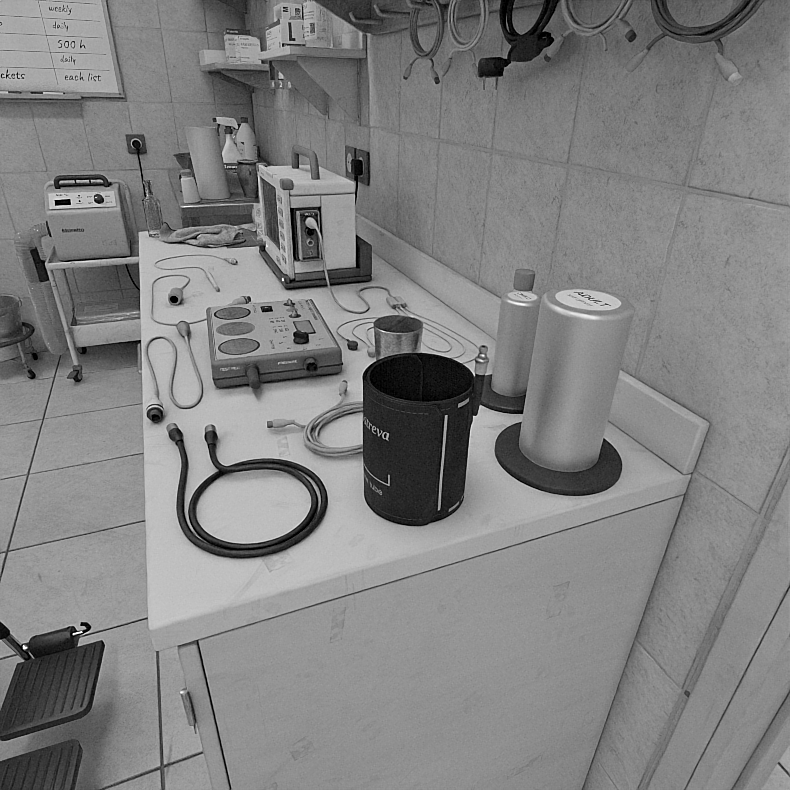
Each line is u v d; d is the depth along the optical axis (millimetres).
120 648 1443
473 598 603
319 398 791
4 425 2363
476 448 690
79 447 2227
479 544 564
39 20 2382
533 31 720
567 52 736
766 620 587
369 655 579
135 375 2783
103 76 2550
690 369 639
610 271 729
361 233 1558
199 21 2605
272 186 1236
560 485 615
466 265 1077
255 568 511
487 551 575
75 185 2553
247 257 1426
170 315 1060
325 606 520
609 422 752
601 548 654
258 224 1613
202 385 810
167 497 595
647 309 682
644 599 753
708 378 618
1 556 1711
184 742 1241
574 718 843
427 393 612
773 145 513
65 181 2635
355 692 600
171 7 2543
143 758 1210
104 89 2573
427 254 1229
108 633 1481
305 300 1014
